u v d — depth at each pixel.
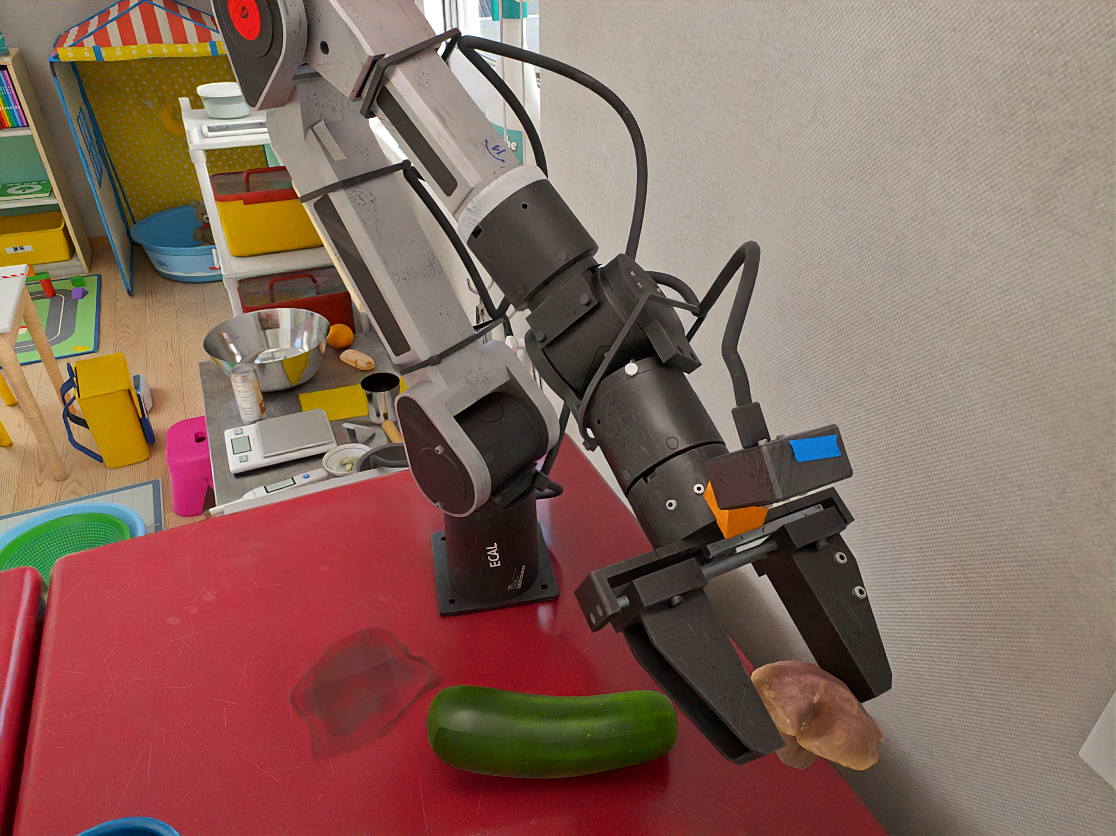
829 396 0.488
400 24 0.425
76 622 0.570
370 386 1.729
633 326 0.400
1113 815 0.374
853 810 0.453
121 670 0.535
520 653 0.545
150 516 2.158
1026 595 0.389
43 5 3.281
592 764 0.449
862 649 0.359
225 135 1.775
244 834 0.442
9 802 0.476
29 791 0.465
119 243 3.407
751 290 0.345
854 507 0.490
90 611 0.579
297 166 0.485
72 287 3.421
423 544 0.638
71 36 3.171
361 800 0.457
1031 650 0.394
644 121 0.617
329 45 0.420
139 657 0.544
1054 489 0.362
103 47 2.820
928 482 0.430
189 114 1.955
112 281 3.490
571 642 0.554
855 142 0.424
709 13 0.514
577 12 0.679
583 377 0.417
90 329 3.089
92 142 3.377
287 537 0.645
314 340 1.924
